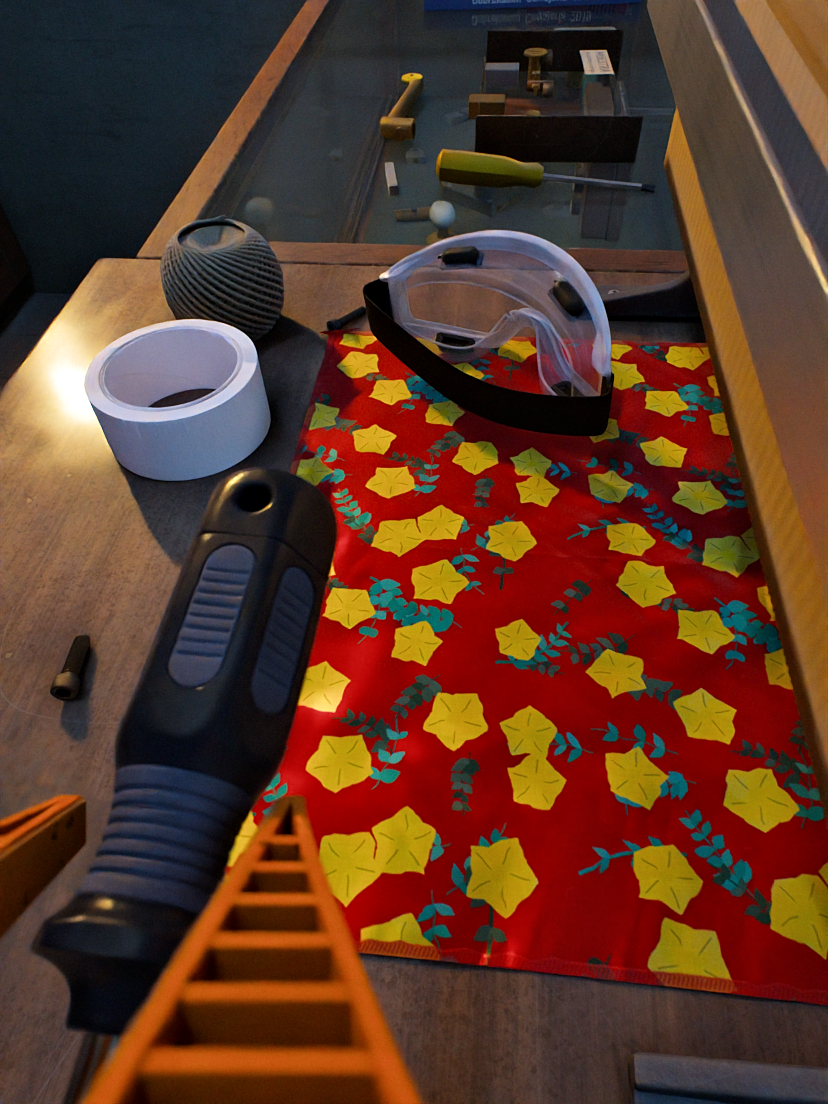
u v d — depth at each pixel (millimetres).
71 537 422
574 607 380
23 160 2033
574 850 302
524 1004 269
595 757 328
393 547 408
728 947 279
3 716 350
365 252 619
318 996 74
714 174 249
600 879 295
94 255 2223
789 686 347
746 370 271
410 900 291
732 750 328
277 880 104
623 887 293
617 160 715
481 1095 253
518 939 282
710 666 356
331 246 627
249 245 499
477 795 318
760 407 254
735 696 345
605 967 275
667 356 514
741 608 377
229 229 512
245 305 502
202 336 475
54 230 2177
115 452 452
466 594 386
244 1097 63
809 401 163
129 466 451
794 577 218
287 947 84
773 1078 236
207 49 1788
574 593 386
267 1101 63
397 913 288
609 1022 265
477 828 309
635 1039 262
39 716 349
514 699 347
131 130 1945
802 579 213
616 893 292
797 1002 268
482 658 361
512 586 390
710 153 256
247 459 460
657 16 370
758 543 248
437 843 305
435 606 382
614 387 494
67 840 130
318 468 451
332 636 372
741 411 273
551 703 345
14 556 414
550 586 389
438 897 292
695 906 288
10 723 347
